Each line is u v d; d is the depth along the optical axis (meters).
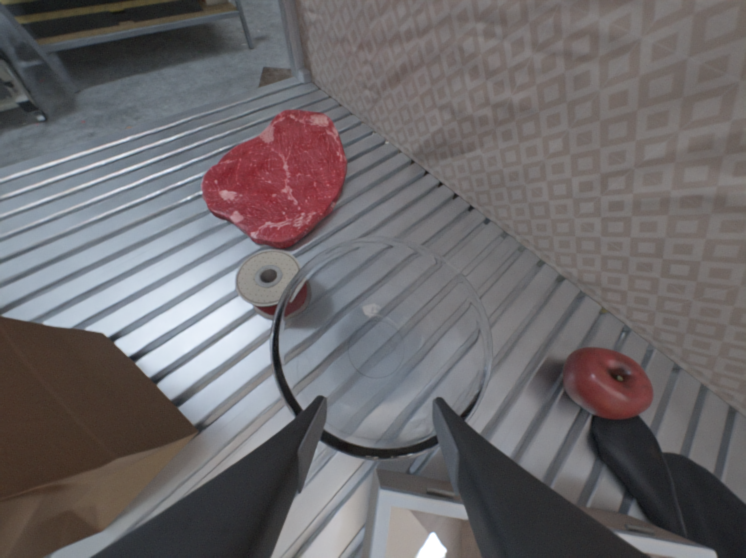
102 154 0.346
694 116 0.183
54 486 0.145
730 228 0.202
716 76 0.167
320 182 0.342
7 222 0.285
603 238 0.274
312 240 0.319
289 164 0.353
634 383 0.215
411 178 0.392
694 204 0.209
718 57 0.163
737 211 0.195
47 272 0.265
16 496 0.130
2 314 0.250
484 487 0.061
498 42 0.240
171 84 1.735
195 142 0.376
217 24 2.188
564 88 0.226
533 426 0.259
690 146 0.193
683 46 0.170
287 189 0.329
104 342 0.233
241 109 0.423
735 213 0.196
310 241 0.318
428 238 0.342
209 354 0.246
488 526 0.054
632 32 0.181
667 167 0.208
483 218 0.369
